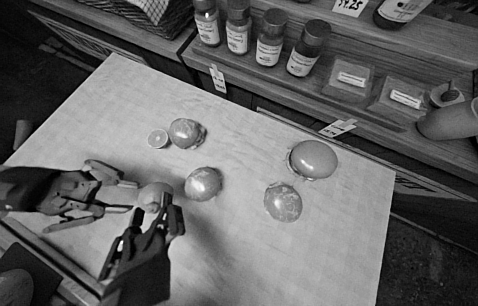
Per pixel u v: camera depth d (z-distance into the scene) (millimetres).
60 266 293
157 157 377
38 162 377
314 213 332
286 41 334
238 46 324
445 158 293
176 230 180
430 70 260
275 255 308
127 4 341
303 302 284
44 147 389
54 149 387
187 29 416
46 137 398
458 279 914
